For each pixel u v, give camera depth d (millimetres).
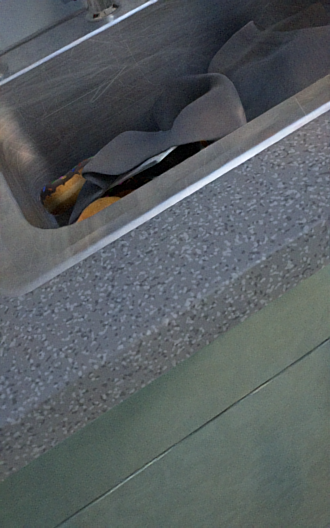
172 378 380
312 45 496
